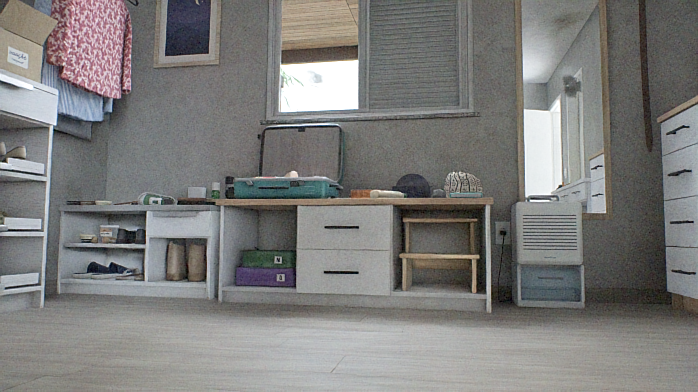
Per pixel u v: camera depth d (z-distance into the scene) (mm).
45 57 2378
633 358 1366
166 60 3100
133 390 1058
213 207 2573
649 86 2552
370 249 2271
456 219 2427
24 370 1194
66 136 2799
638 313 2169
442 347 1493
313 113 2914
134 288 2650
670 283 2256
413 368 1256
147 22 3159
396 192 2432
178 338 1586
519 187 2620
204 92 3043
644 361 1333
